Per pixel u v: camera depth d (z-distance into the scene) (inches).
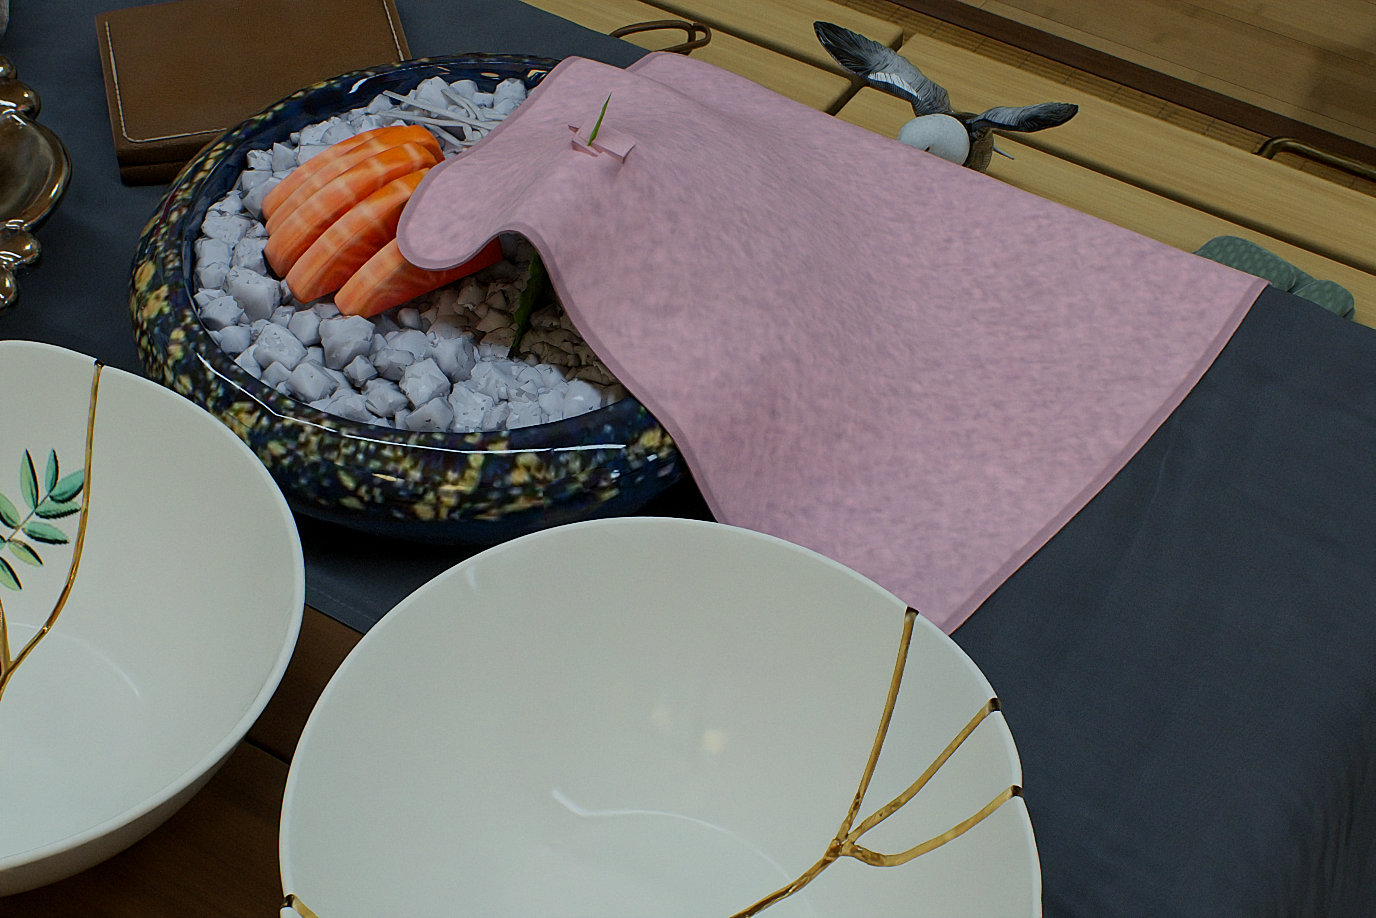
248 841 25.10
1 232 29.50
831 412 28.65
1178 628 27.36
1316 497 28.86
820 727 24.56
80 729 25.68
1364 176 53.14
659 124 29.64
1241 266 48.79
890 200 32.17
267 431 26.99
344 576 27.76
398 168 28.80
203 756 24.32
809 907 24.15
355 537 28.19
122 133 32.56
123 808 24.78
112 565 26.60
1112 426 29.64
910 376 29.82
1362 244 50.77
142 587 26.42
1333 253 50.71
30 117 31.56
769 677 24.79
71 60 34.93
